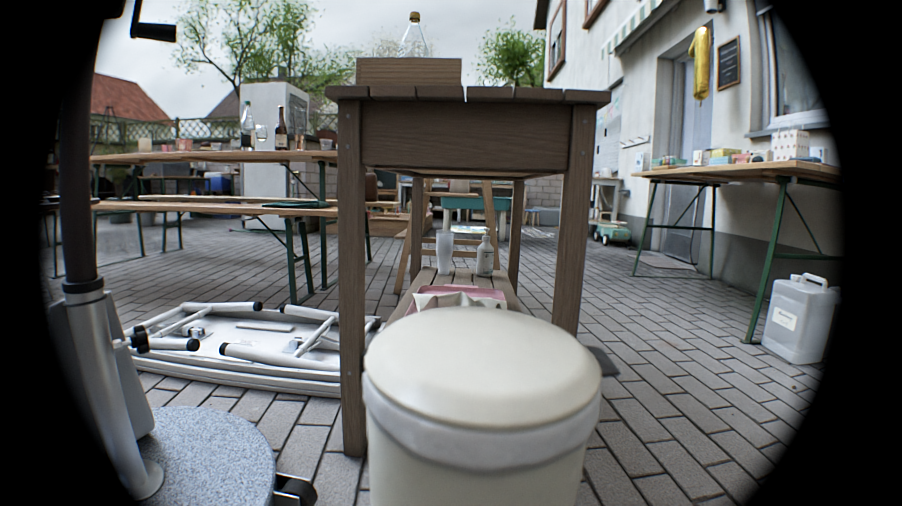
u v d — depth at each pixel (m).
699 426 0.828
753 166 1.318
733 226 2.309
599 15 5.146
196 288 1.844
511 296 1.145
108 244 2.926
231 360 1.052
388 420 0.332
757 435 0.758
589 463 0.724
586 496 0.633
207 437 0.648
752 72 2.078
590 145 0.599
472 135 0.624
